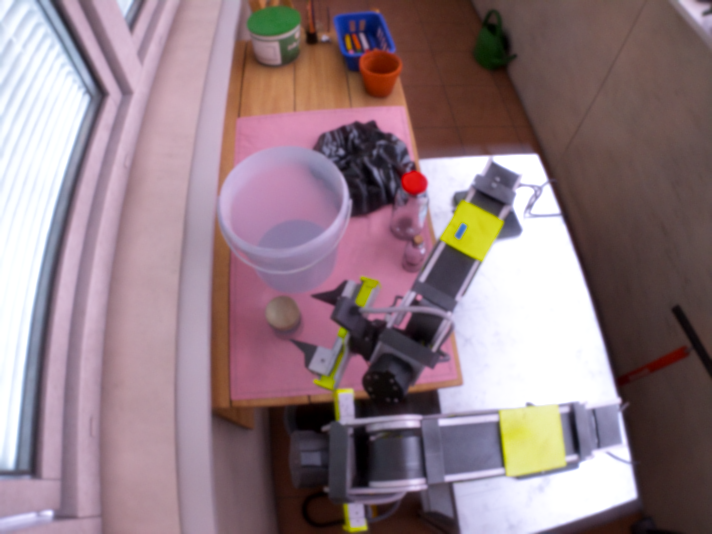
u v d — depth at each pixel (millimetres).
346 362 646
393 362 562
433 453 385
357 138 957
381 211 896
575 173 1712
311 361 640
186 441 590
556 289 994
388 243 864
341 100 1036
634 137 1289
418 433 1275
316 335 776
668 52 1039
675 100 1056
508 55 2179
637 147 1282
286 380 738
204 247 735
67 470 489
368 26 1138
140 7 861
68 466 492
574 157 1702
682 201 1098
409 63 2216
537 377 900
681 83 1016
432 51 2275
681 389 1127
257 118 1001
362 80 1073
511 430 410
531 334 943
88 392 563
